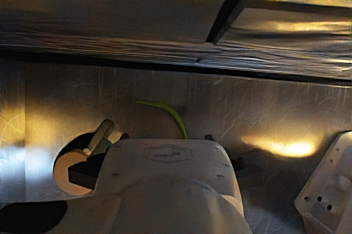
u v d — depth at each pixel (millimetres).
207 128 447
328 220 391
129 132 455
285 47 158
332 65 235
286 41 138
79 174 213
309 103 433
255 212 461
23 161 464
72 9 108
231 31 125
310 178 445
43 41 230
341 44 131
